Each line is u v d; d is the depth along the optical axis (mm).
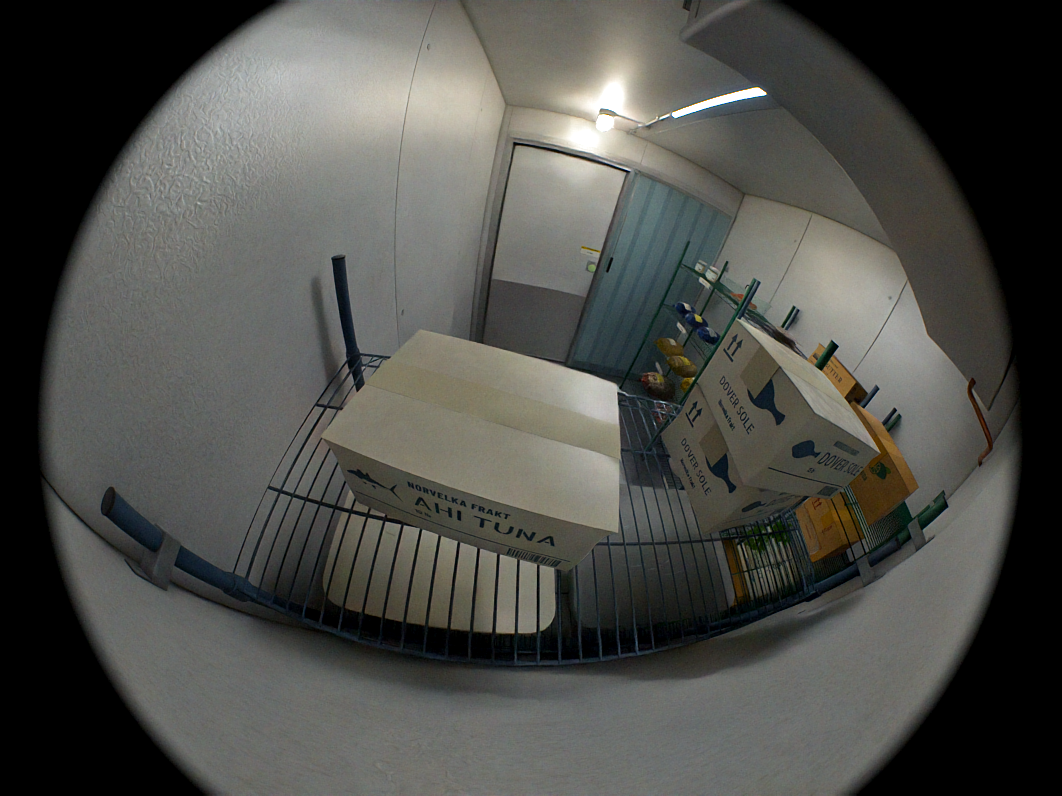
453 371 313
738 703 85
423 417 259
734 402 323
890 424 569
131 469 74
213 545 187
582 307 2512
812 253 980
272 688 66
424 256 888
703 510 381
